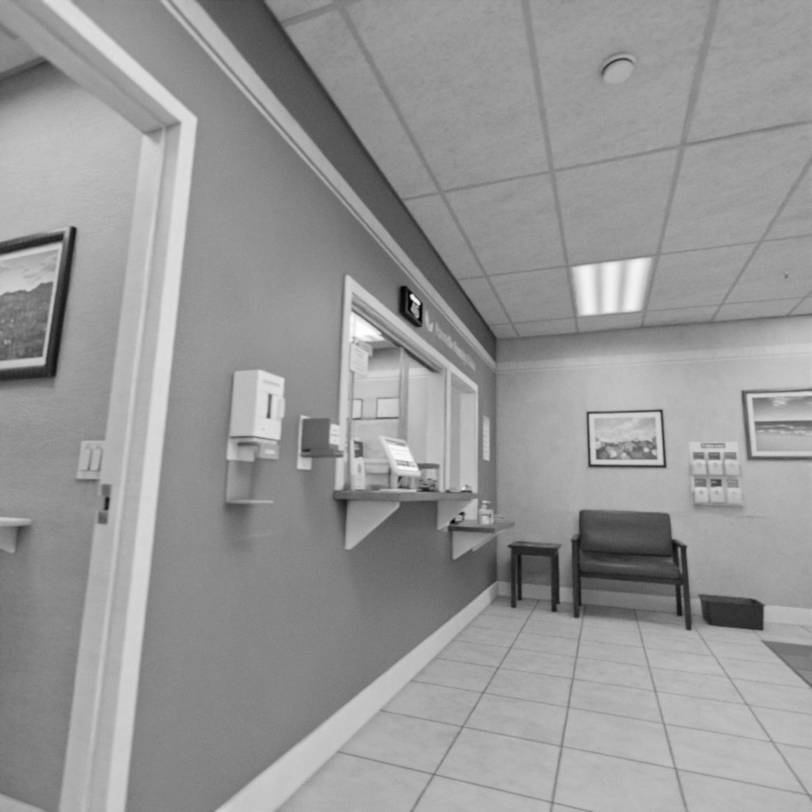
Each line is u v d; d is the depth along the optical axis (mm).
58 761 1449
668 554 4630
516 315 4915
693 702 2657
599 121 2323
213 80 1557
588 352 5324
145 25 1324
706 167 2627
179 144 1404
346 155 2388
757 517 4561
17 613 1605
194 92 1480
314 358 2051
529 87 2137
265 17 1823
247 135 1702
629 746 2176
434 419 3736
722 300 4402
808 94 2137
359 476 2232
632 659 3323
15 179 2005
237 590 1574
